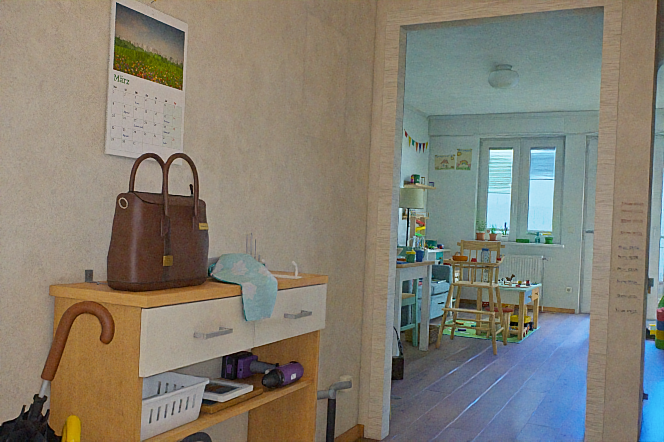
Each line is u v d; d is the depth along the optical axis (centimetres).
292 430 222.0
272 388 202.8
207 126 206.4
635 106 270.6
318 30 269.4
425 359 514.8
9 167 144.3
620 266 271.9
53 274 156.0
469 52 582.7
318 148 273.7
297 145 257.8
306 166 265.0
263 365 213.6
